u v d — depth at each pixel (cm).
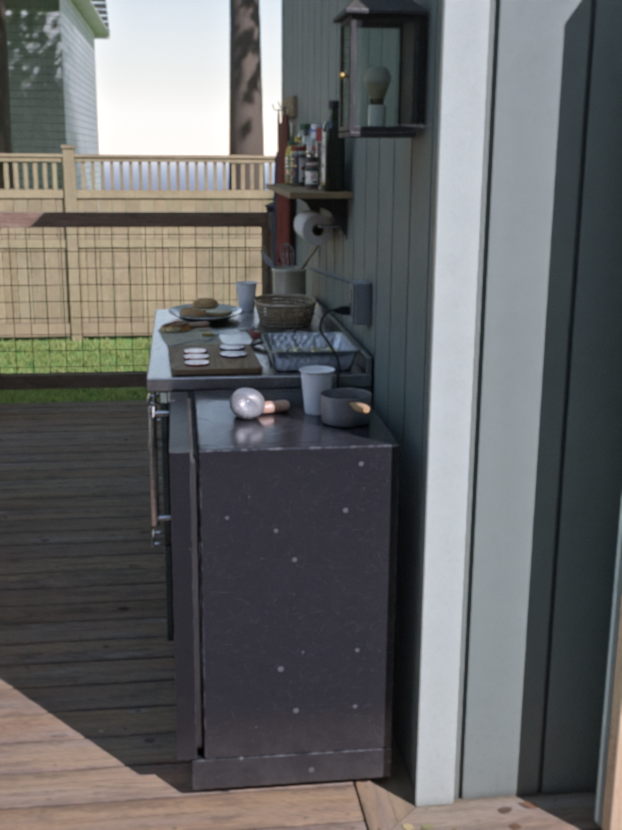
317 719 249.7
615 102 215.7
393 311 267.5
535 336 225.9
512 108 213.4
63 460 526.0
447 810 248.3
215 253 1092.5
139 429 585.7
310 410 261.6
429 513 231.3
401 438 261.4
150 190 1066.6
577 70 213.2
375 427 249.9
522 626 242.7
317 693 248.0
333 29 356.5
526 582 240.0
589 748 253.1
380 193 280.9
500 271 221.4
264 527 236.1
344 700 249.4
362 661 247.5
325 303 392.1
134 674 311.7
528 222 219.6
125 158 1055.9
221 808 248.5
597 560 241.0
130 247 1079.8
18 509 454.2
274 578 239.5
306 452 233.1
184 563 235.8
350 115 225.2
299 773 252.6
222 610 239.8
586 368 229.2
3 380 641.2
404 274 253.4
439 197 214.5
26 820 243.6
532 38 210.5
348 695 249.2
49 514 447.9
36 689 302.5
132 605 359.0
